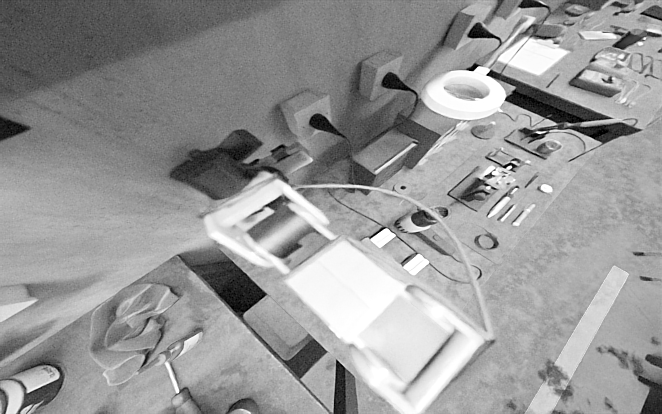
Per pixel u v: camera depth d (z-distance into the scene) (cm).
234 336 42.0
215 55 22.5
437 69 67.2
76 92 17.8
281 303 52.4
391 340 13.3
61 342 41.3
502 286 122.3
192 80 23.0
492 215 63.0
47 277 31.0
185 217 41.6
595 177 155.9
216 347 41.2
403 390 12.5
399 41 42.2
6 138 17.1
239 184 18.8
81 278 35.9
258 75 27.7
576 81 77.7
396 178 68.7
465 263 15.6
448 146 74.7
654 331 113.2
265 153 42.2
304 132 37.6
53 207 23.9
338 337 49.4
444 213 41.1
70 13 14.6
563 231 137.3
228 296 102.9
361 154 49.7
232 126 31.5
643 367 106.3
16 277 27.8
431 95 36.7
